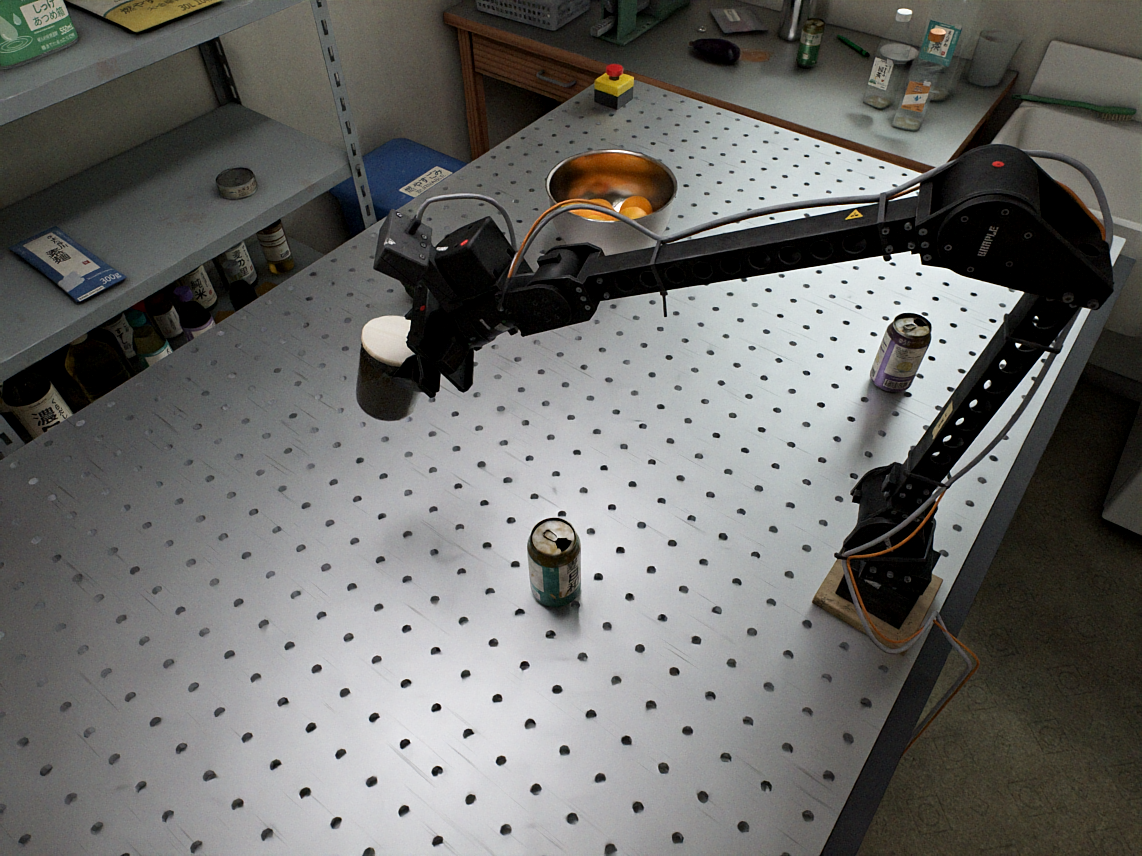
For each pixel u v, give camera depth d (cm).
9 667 97.1
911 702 93.9
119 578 105.1
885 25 213.9
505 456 118.5
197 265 152.2
